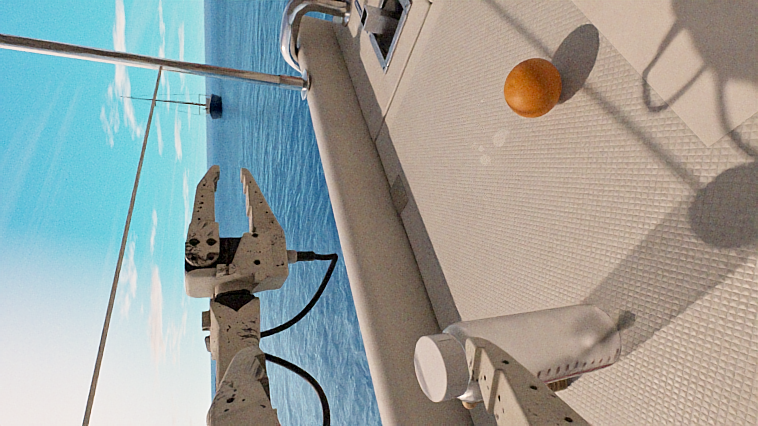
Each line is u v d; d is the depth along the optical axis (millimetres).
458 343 248
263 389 83
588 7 322
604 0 309
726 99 236
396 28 687
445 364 235
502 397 90
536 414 78
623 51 295
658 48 272
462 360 241
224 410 77
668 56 266
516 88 330
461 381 238
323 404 249
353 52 867
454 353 241
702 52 247
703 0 247
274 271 260
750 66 225
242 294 256
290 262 289
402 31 643
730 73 234
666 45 267
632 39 289
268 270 255
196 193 271
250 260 248
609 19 305
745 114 228
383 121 728
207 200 271
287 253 287
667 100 267
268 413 76
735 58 232
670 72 265
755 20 223
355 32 853
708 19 244
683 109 258
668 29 266
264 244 261
